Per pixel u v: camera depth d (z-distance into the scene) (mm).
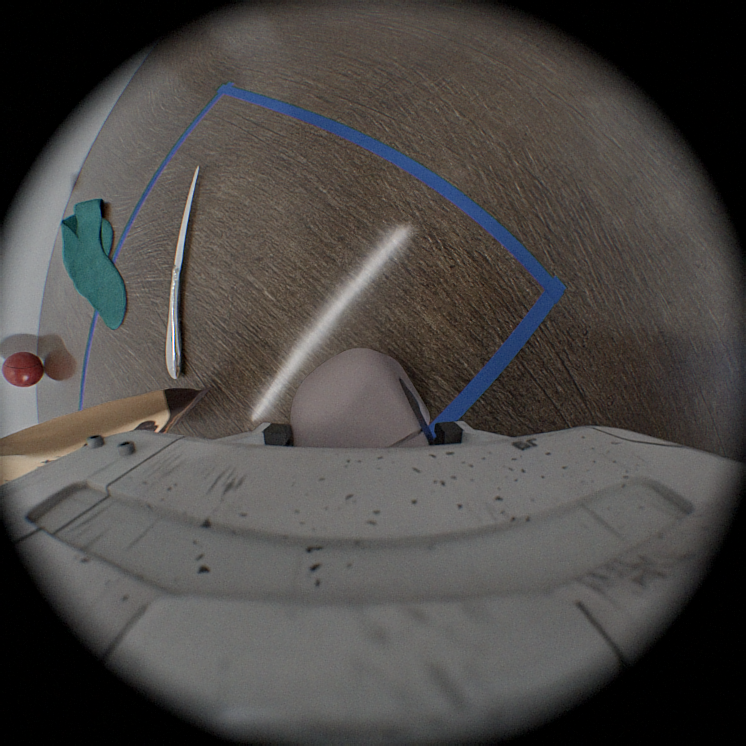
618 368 139
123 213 180
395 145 138
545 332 147
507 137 123
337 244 158
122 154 168
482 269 148
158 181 167
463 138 129
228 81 137
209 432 198
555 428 156
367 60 121
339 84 130
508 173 130
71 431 67
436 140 133
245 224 164
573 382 148
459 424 111
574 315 141
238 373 183
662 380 131
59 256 216
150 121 155
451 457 59
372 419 98
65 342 237
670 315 120
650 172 99
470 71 111
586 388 147
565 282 138
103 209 185
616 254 125
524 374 154
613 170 109
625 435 51
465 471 51
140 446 53
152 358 198
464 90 118
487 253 145
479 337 155
